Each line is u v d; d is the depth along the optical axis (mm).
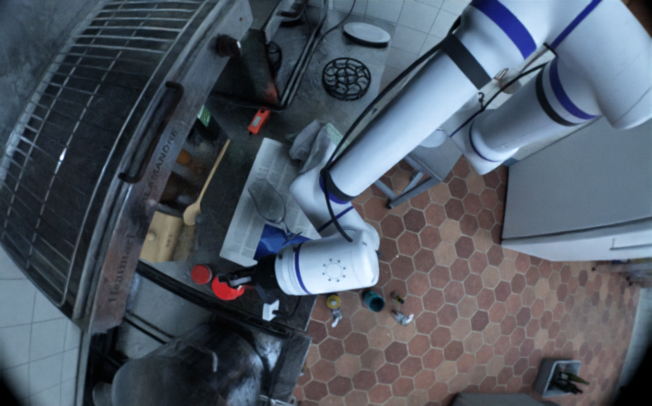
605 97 189
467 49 279
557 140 1230
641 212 562
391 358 1420
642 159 592
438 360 1401
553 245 1112
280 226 778
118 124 304
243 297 719
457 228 1649
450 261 1588
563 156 1148
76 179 283
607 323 1339
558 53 230
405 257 1603
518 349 1378
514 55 249
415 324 1481
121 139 298
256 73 714
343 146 842
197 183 815
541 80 308
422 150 967
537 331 1405
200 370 424
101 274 253
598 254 972
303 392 1360
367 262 384
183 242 762
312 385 1374
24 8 225
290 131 863
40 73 316
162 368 392
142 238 329
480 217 1666
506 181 1738
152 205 338
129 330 706
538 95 323
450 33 291
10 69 248
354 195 503
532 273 1537
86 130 304
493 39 248
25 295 386
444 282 1551
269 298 481
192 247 758
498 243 1611
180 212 789
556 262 1548
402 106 365
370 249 419
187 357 450
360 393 1353
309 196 541
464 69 291
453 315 1486
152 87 319
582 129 1012
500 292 1513
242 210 791
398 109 371
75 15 339
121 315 299
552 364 1208
